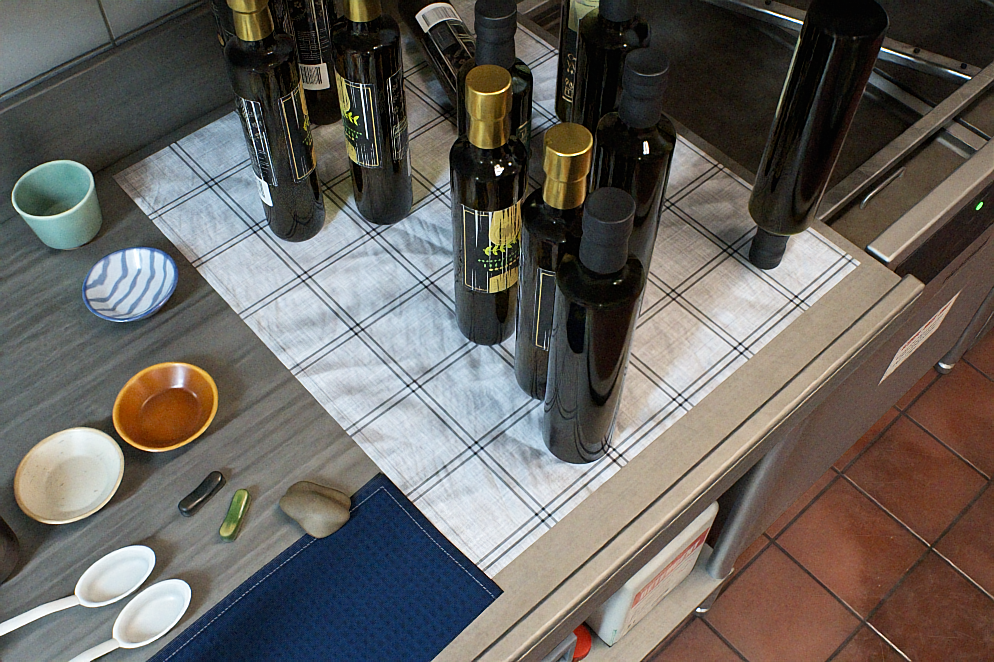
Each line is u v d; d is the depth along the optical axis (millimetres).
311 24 969
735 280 962
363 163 923
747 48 1315
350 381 890
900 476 1828
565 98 963
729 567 1495
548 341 796
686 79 1276
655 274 966
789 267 973
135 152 1059
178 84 1044
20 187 948
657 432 862
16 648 747
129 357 904
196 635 753
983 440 1874
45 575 781
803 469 1479
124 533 803
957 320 1645
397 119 891
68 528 805
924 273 1148
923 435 1879
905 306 938
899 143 1080
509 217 771
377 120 878
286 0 949
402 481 832
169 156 1054
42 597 771
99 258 973
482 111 695
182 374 869
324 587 776
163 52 1006
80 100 974
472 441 855
